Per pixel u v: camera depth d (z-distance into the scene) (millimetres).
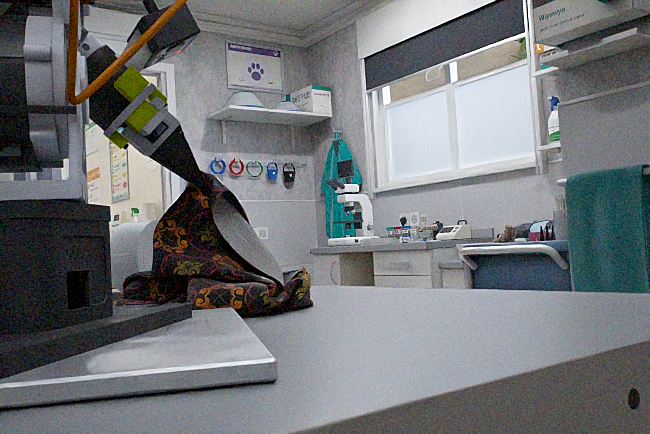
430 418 217
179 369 247
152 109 525
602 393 277
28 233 312
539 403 252
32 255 312
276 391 241
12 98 337
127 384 242
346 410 208
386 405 211
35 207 313
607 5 1442
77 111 351
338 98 4354
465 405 227
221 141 4196
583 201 1526
